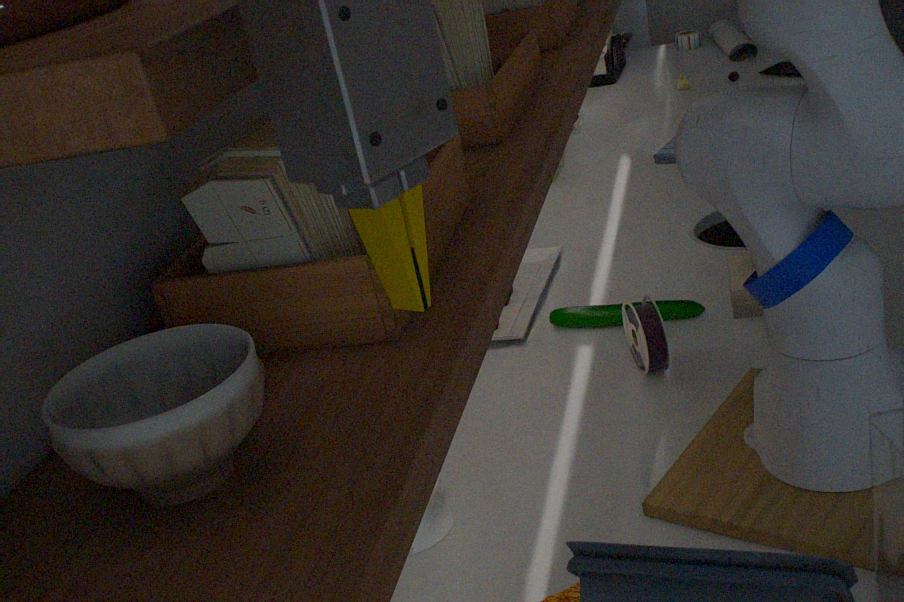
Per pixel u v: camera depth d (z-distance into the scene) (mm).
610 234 1785
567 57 1739
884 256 1485
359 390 792
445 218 1039
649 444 1178
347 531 626
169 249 1008
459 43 1348
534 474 1172
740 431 1131
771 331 990
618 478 1131
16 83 425
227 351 752
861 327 944
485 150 1327
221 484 708
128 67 410
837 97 837
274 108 448
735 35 2769
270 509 667
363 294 844
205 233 838
